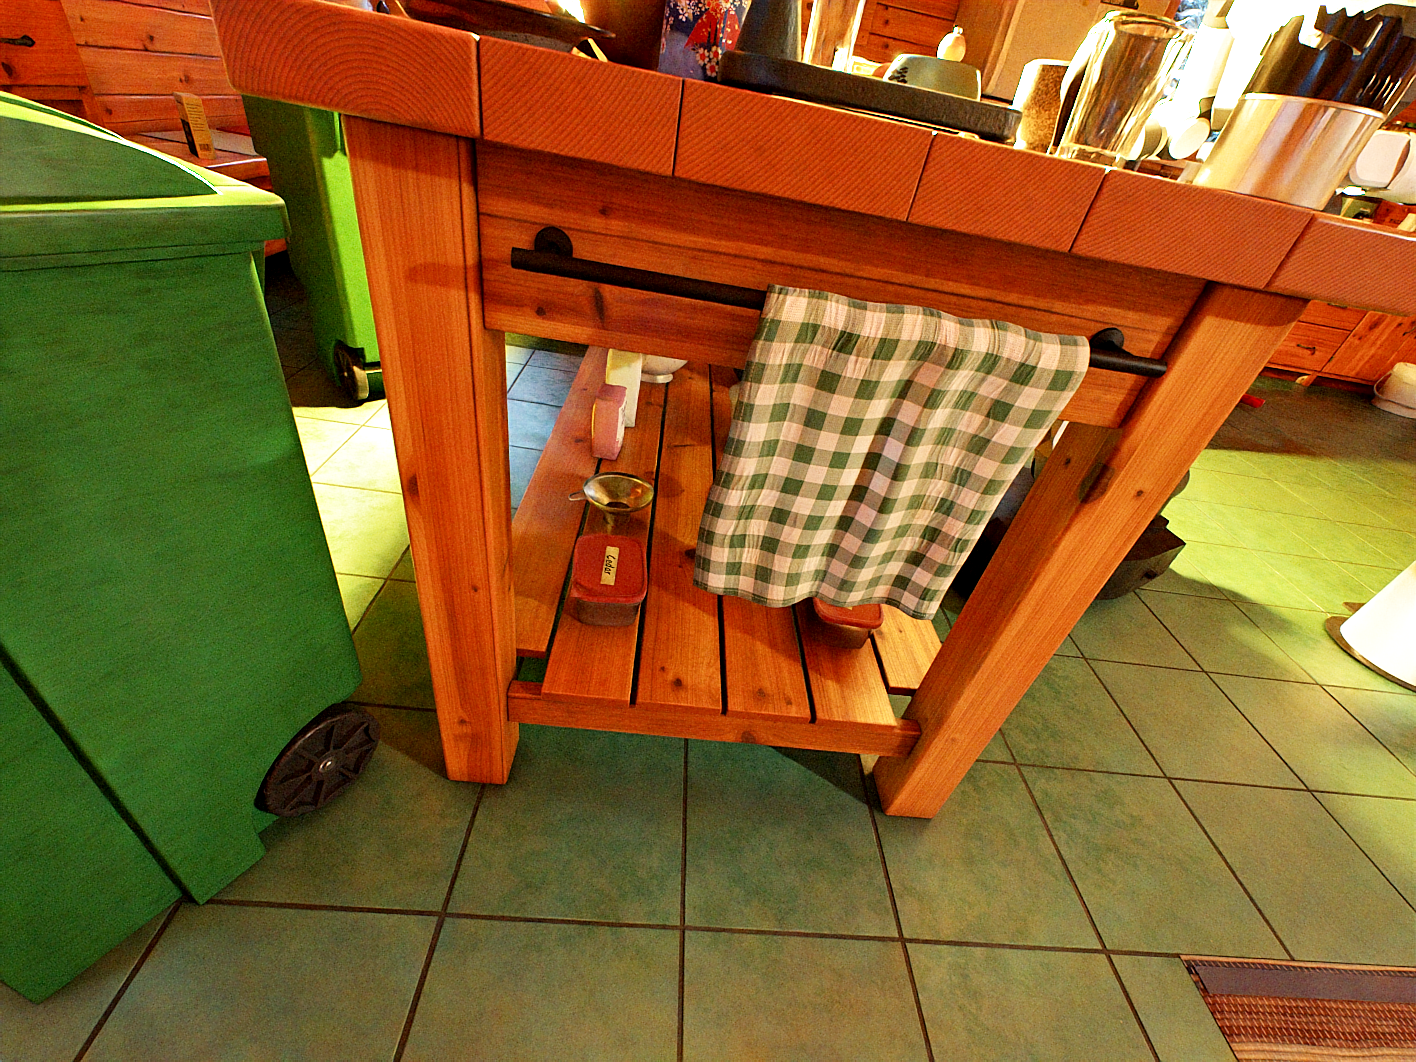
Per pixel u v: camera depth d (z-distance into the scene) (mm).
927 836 989
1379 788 1244
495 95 388
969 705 833
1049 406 507
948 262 503
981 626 789
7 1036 632
